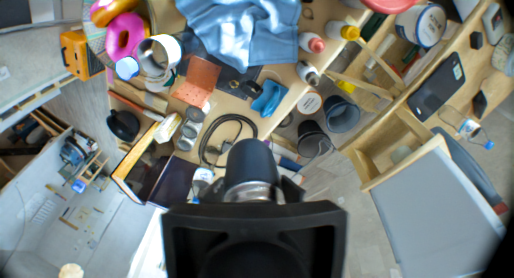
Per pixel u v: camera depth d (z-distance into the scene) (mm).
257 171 163
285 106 383
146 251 1867
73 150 1857
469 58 199
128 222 2813
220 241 63
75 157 1890
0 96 400
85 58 774
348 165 1708
